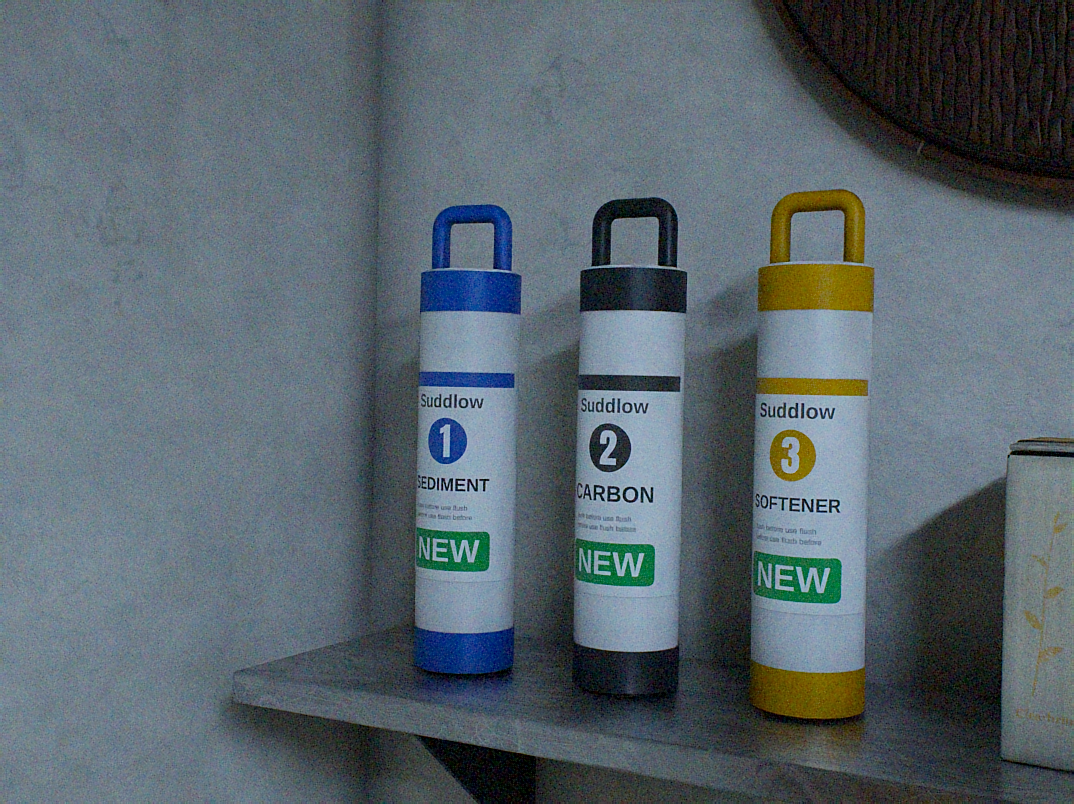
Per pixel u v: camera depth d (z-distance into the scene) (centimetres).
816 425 70.5
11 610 71.4
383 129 100.3
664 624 75.9
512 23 94.7
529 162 94.0
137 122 78.6
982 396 78.7
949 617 79.7
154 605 80.8
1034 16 73.2
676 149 88.4
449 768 84.1
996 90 74.2
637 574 75.1
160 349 80.7
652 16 89.2
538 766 93.7
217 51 84.5
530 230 94.0
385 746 100.3
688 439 88.0
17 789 72.2
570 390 92.4
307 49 92.5
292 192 91.4
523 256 94.3
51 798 74.2
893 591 81.3
